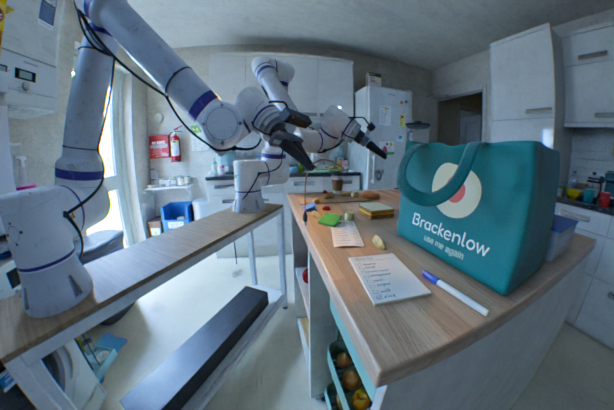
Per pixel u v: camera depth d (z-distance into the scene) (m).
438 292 0.306
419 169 0.477
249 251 1.501
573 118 1.007
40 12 0.446
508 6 1.121
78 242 1.026
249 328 1.123
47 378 0.293
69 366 0.452
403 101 2.208
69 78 0.951
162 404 0.535
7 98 0.404
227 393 0.826
